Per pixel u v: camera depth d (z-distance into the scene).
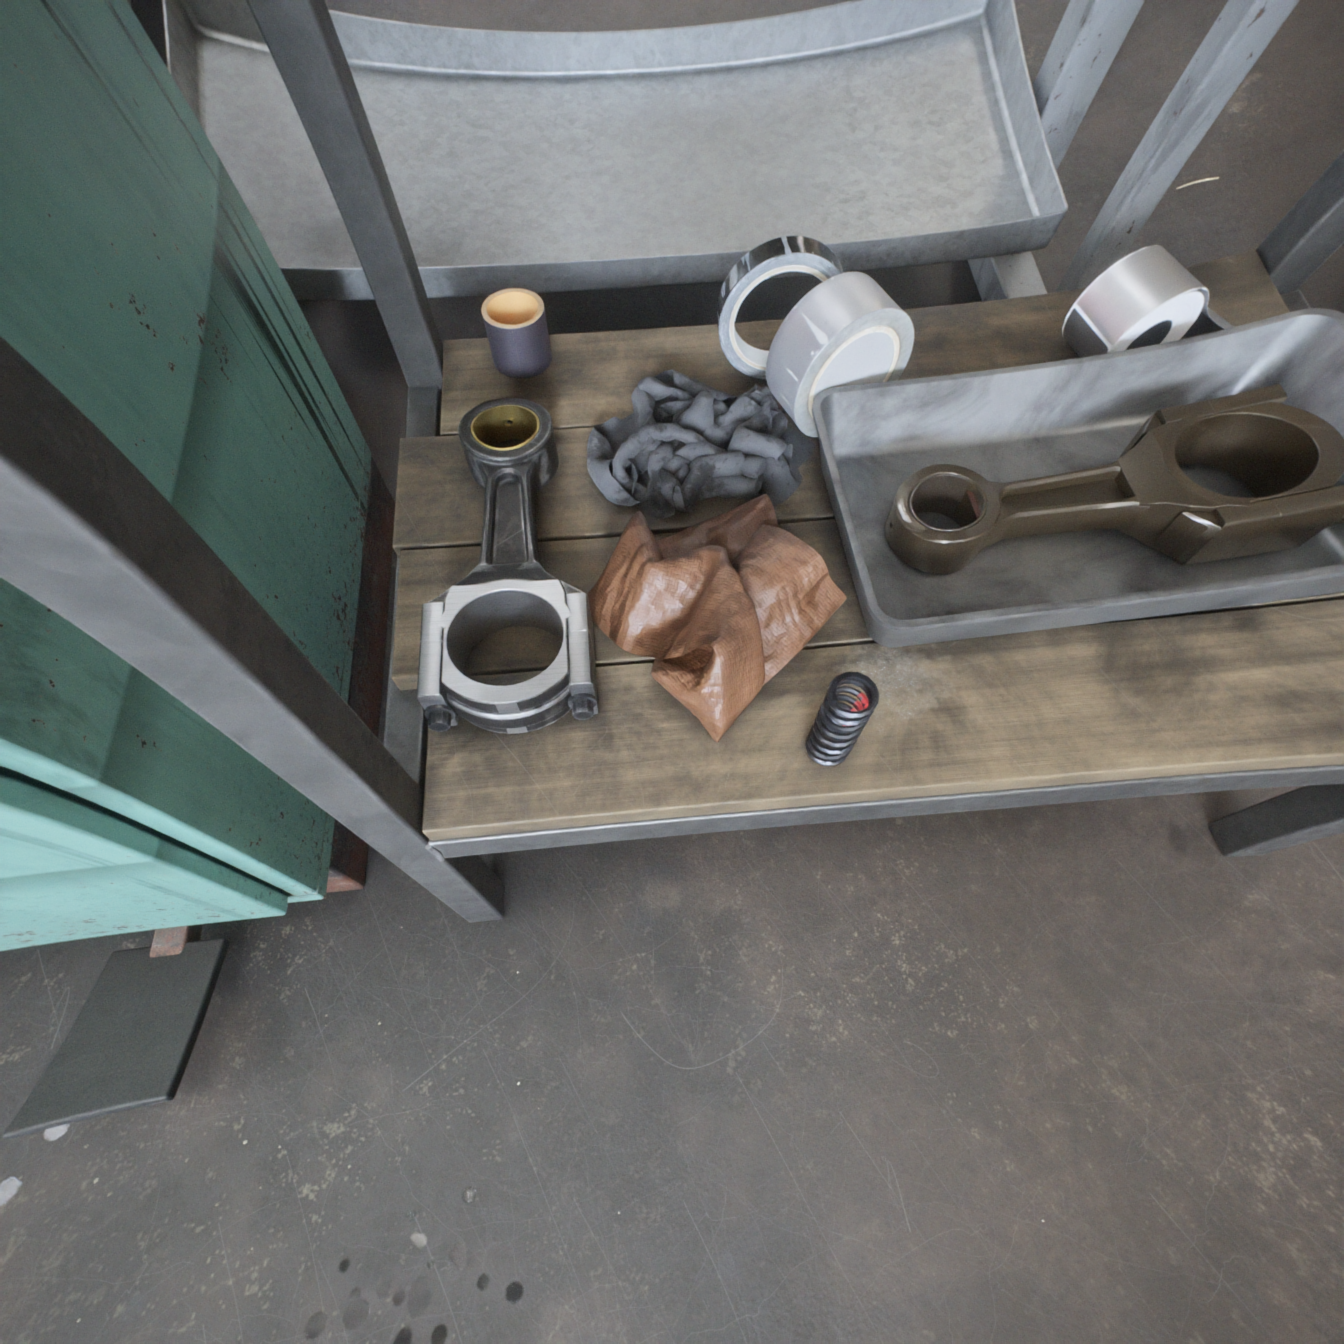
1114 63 1.415
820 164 1.097
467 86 1.165
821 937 0.771
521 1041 0.729
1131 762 0.532
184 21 1.136
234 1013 0.742
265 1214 0.673
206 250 0.619
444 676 0.506
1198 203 1.270
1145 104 1.370
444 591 0.599
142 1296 0.658
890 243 0.975
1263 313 0.723
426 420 0.710
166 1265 0.664
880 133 1.122
